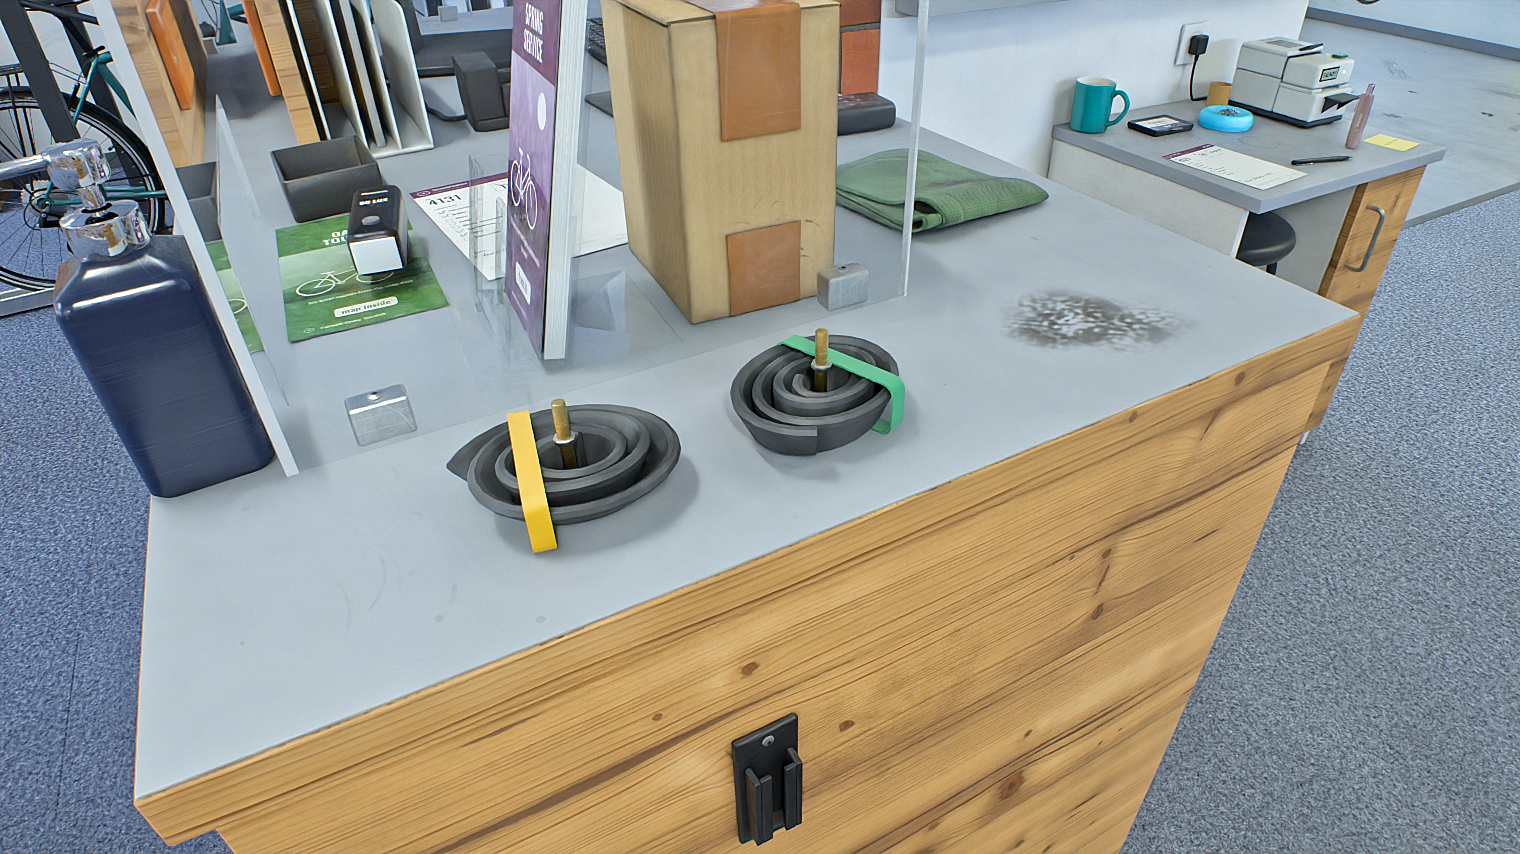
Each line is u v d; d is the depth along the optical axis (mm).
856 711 477
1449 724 1455
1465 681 1527
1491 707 1479
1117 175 1682
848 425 407
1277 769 1402
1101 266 586
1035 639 540
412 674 317
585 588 352
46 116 2338
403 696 310
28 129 2715
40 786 1415
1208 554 607
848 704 469
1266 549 1824
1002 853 722
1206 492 553
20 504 2039
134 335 359
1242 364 483
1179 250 605
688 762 424
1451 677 1536
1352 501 1942
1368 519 1891
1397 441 2122
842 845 559
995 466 414
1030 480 435
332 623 338
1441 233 3170
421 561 366
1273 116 1795
